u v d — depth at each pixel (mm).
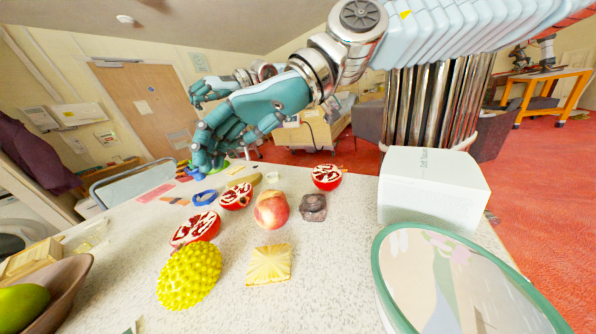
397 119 560
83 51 1723
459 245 153
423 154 244
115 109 1926
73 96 1678
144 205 566
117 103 1948
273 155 2801
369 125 1576
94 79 1783
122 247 374
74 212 1439
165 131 2371
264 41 3168
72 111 1620
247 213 385
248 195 388
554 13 149
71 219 1323
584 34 1668
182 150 2573
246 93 138
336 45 137
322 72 135
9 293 225
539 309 106
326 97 157
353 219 294
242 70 367
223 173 685
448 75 415
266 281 215
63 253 407
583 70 1333
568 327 96
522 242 740
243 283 232
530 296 112
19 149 1174
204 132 137
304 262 240
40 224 1293
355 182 400
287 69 151
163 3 1580
